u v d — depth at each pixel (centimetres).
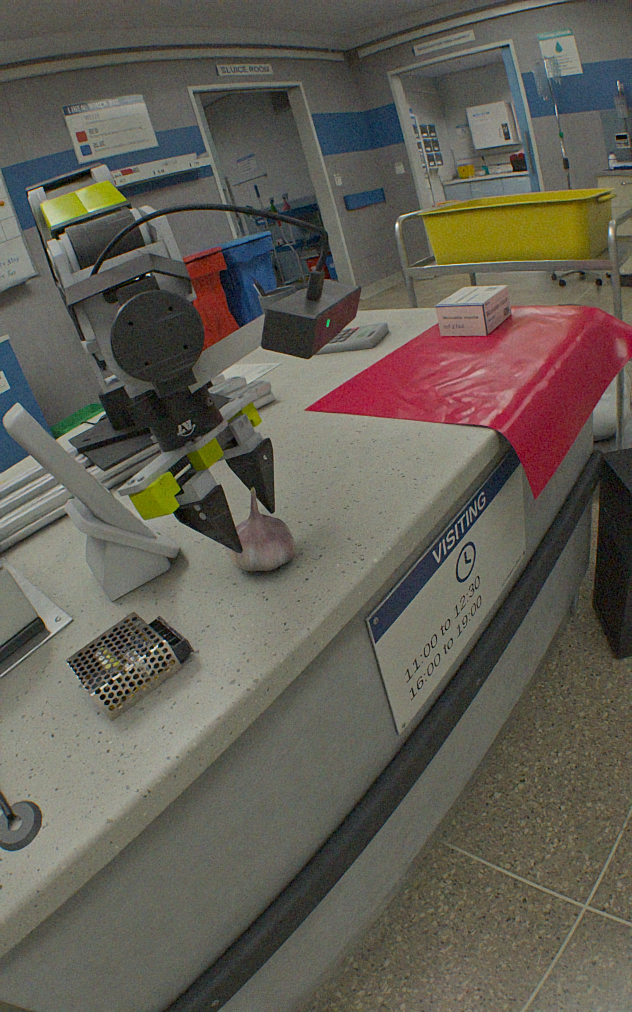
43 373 288.9
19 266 261.1
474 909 72.7
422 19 344.5
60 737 34.0
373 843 58.9
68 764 31.7
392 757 56.9
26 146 243.1
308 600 40.7
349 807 52.1
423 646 55.6
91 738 33.4
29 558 58.1
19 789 30.4
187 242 341.3
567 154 355.9
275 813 42.6
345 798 51.0
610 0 250.3
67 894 25.4
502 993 58.7
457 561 57.8
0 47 203.7
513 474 65.9
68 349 297.4
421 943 69.9
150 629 37.5
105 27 237.8
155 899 33.5
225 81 326.2
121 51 262.9
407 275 147.2
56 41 226.8
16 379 242.4
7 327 266.3
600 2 255.9
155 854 32.9
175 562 49.7
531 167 382.3
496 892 74.2
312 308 29.7
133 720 34.2
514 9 295.7
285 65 360.6
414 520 46.2
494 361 72.4
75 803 28.9
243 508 55.0
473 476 53.3
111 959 30.8
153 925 33.7
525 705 105.5
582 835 77.8
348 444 61.3
